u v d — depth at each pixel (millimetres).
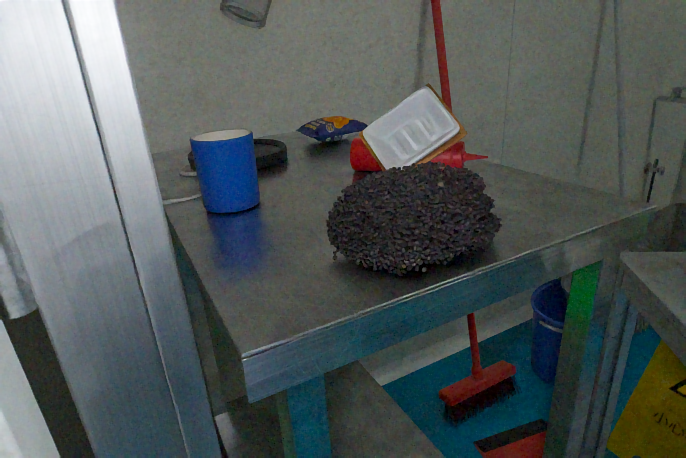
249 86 1042
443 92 1205
